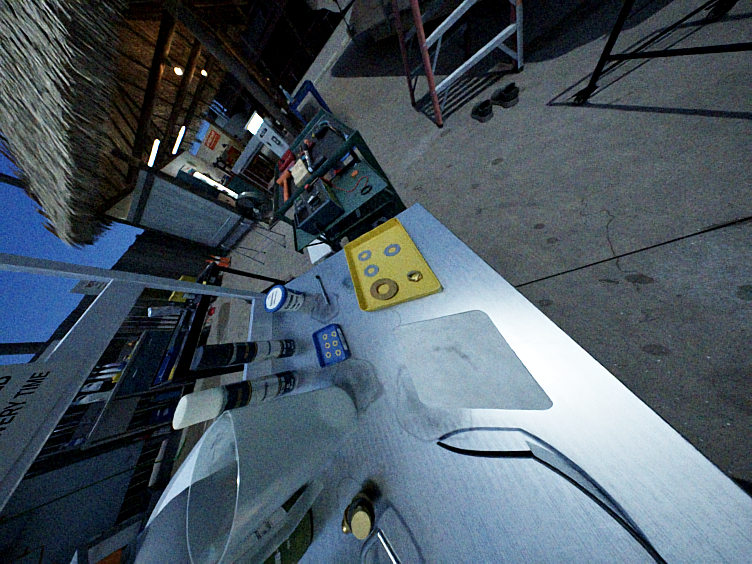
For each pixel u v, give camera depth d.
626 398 0.155
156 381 1.197
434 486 0.208
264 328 0.557
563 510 0.154
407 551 0.202
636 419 0.149
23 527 1.729
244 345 0.373
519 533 0.163
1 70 2.152
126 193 4.444
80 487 2.041
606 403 0.160
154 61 3.133
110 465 2.244
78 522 1.930
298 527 0.262
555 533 0.152
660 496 0.132
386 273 0.368
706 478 0.125
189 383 2.903
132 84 4.783
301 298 0.518
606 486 0.146
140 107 5.299
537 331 0.204
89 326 0.308
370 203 0.989
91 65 1.825
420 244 0.347
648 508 0.133
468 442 0.205
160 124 6.062
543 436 0.175
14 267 0.290
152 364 2.718
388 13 2.442
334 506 0.266
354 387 0.319
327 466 0.296
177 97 4.697
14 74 2.193
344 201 0.600
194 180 5.669
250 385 0.345
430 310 0.288
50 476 1.963
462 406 0.209
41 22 1.622
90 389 2.412
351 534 0.240
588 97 0.916
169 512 0.198
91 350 0.295
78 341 0.291
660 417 0.143
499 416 0.198
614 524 0.139
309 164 0.710
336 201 0.569
